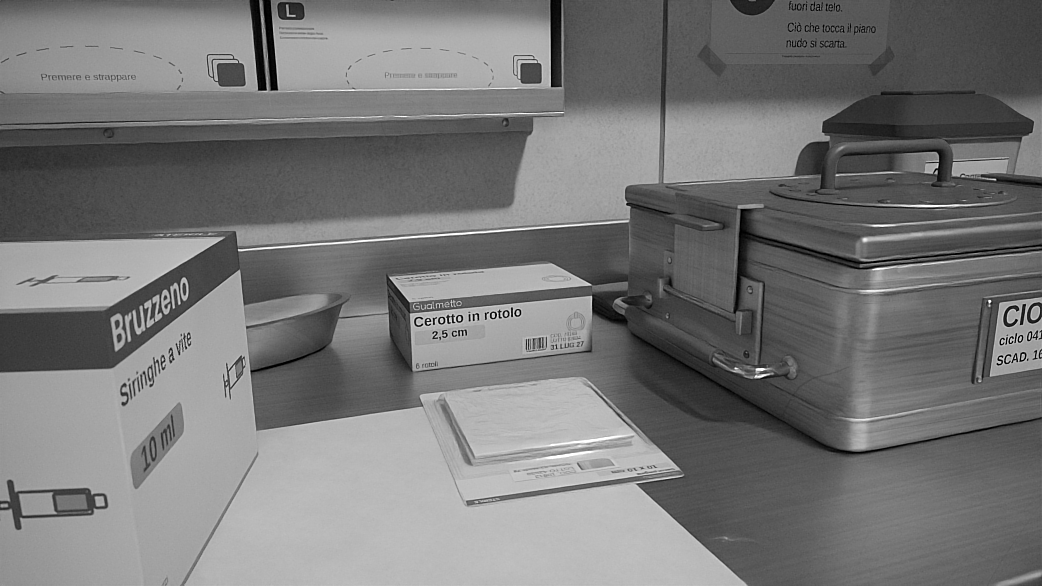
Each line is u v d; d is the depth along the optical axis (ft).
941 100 2.691
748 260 1.737
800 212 1.711
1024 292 1.577
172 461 1.121
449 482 1.454
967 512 1.329
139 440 1.013
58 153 2.214
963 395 1.590
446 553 1.230
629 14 2.708
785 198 1.935
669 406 1.794
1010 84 3.371
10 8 1.902
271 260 2.426
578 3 2.637
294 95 2.141
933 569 1.173
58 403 0.948
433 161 2.585
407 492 1.420
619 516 1.330
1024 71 3.382
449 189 2.624
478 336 2.072
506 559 1.212
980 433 1.632
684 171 2.916
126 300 0.987
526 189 2.718
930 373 1.547
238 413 1.443
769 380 1.712
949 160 2.028
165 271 1.126
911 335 1.509
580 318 2.154
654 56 2.774
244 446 1.475
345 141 2.475
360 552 1.235
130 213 2.310
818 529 1.284
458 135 2.595
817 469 1.487
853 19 3.022
